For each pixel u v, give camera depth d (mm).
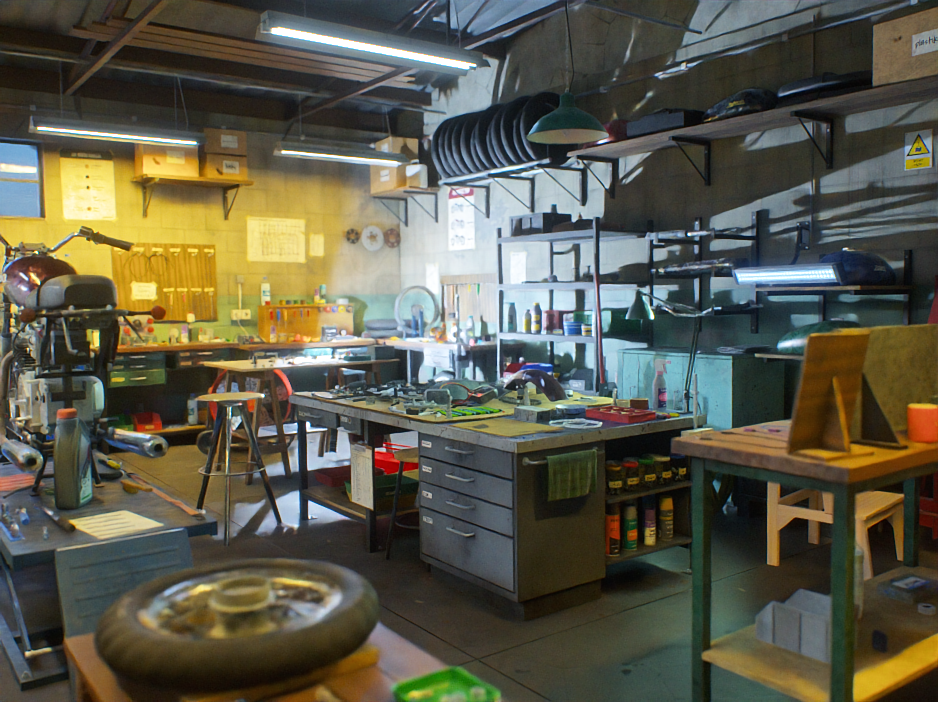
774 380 5249
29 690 2785
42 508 3024
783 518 3920
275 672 1609
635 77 6358
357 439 5138
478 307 8033
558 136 3642
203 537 4545
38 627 3243
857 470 2017
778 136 5415
